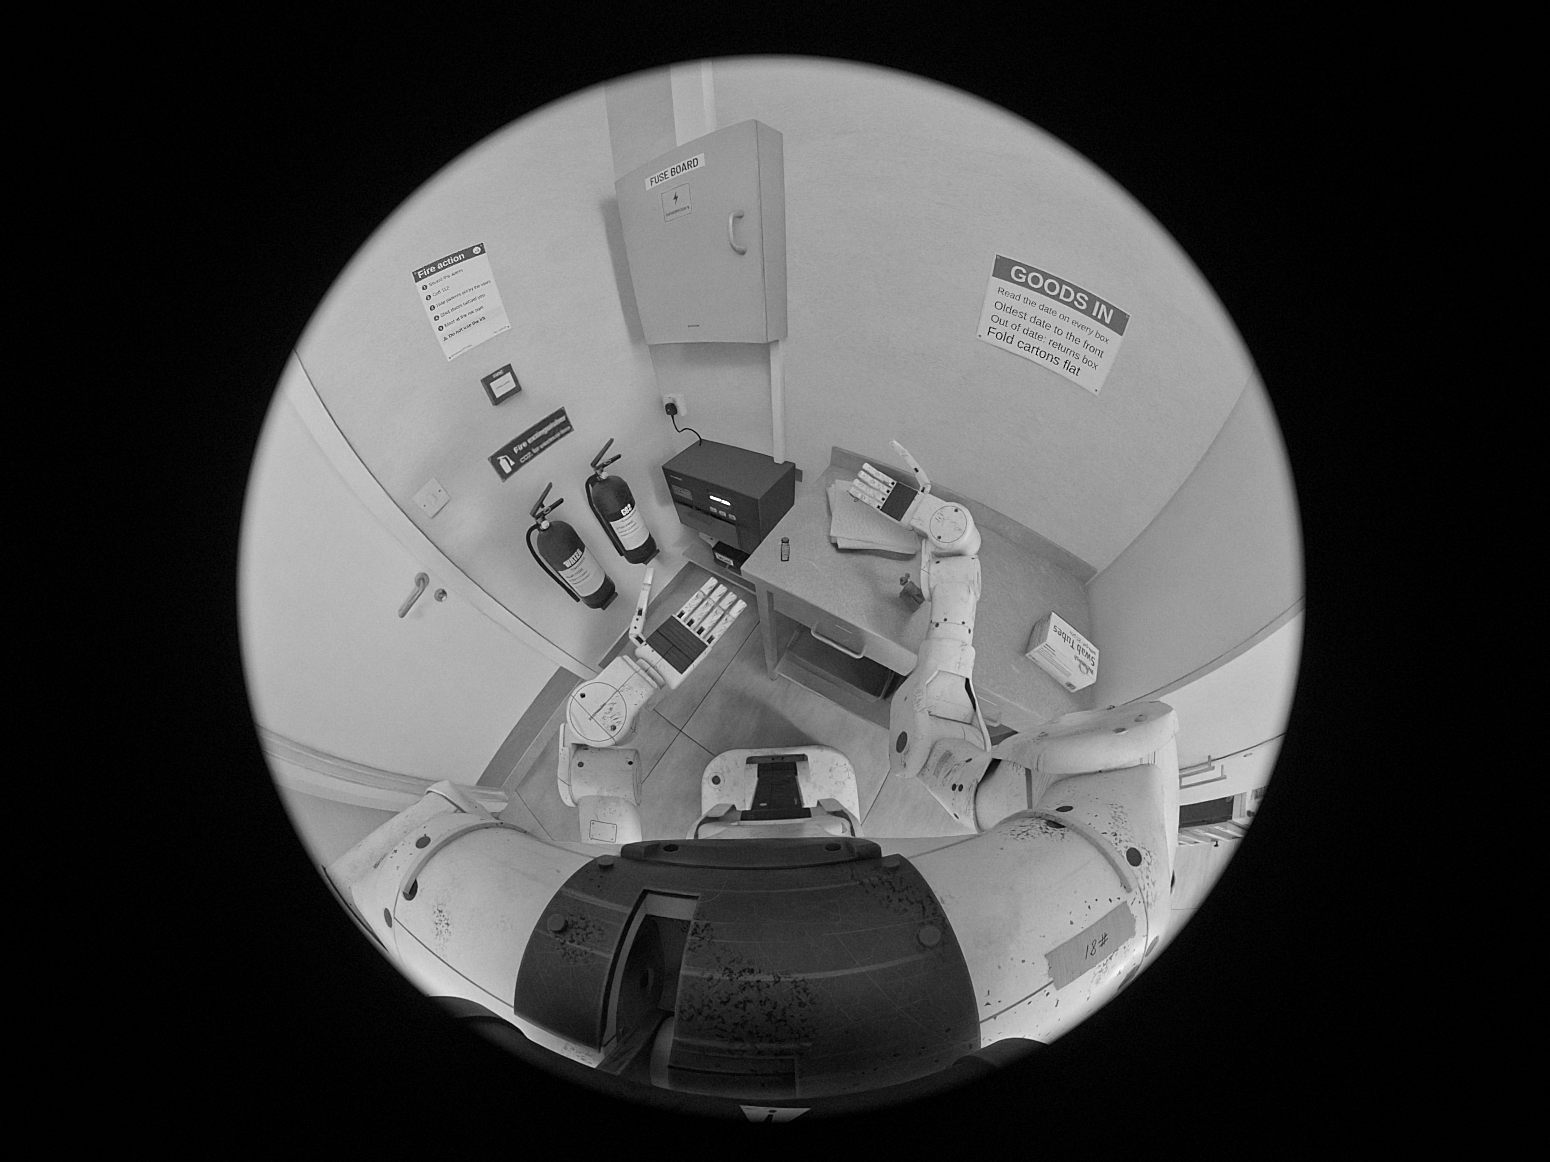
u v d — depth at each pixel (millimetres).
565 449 795
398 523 388
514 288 358
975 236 231
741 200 286
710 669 1440
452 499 524
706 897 58
